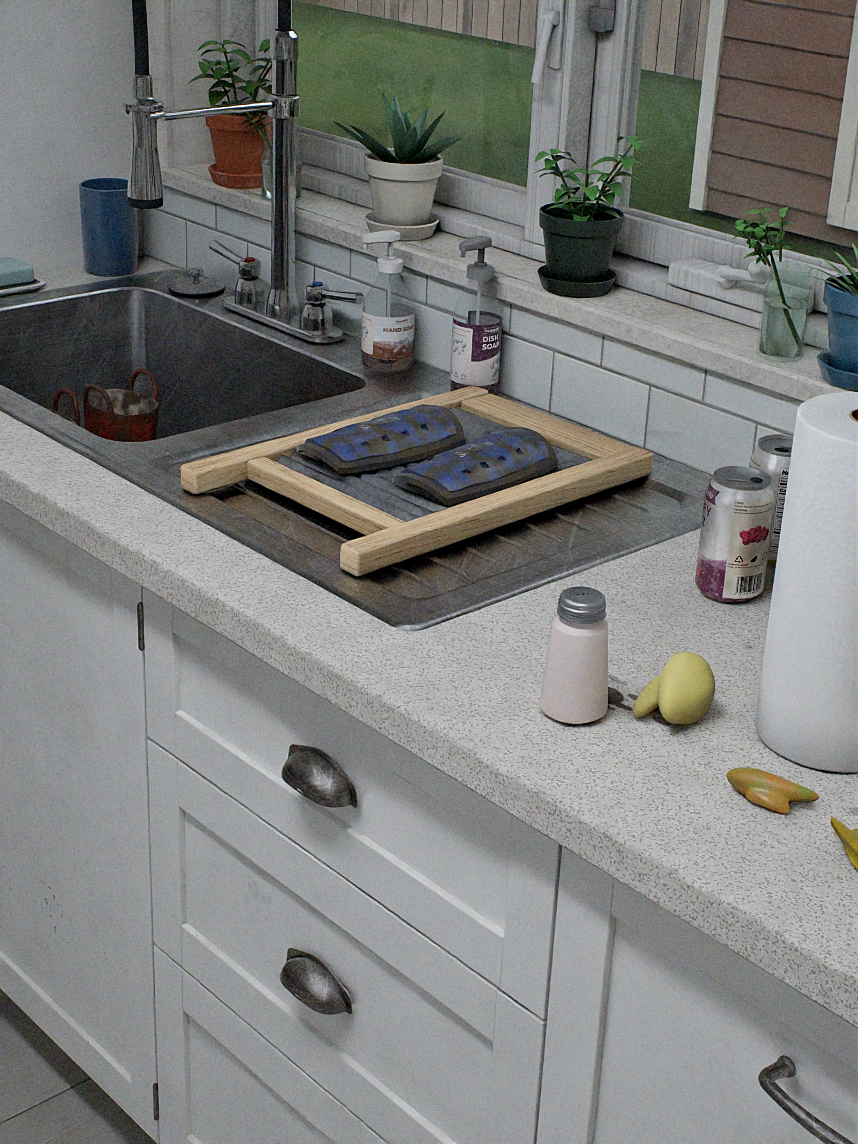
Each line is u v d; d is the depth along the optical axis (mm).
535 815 1355
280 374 2358
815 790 1362
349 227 2327
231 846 1798
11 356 2459
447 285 2216
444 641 1567
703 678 1432
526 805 1361
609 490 1924
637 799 1339
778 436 1744
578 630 1406
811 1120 1202
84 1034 2188
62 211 2605
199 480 1836
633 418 2033
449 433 1934
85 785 2016
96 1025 2163
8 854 2233
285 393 2358
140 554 1713
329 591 1650
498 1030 1514
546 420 2028
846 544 1306
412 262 2239
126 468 1903
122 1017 2100
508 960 1478
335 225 2341
